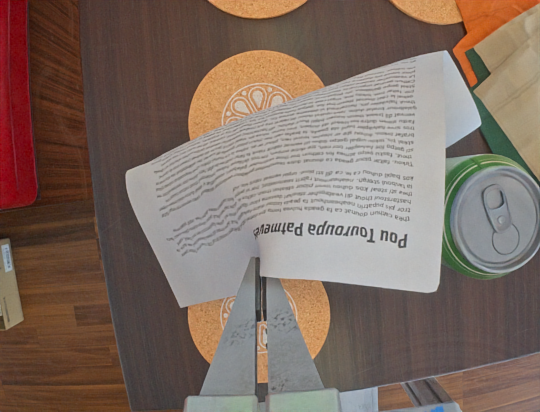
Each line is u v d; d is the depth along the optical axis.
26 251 1.395
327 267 0.210
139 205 0.327
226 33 0.339
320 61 0.341
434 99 0.242
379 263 0.209
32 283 1.400
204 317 0.344
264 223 0.232
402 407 1.430
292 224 0.223
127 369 0.350
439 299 0.350
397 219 0.218
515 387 1.433
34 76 0.940
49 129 1.004
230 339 0.191
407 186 0.224
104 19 0.337
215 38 0.339
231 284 0.279
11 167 0.691
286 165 0.247
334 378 0.352
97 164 0.342
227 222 0.267
